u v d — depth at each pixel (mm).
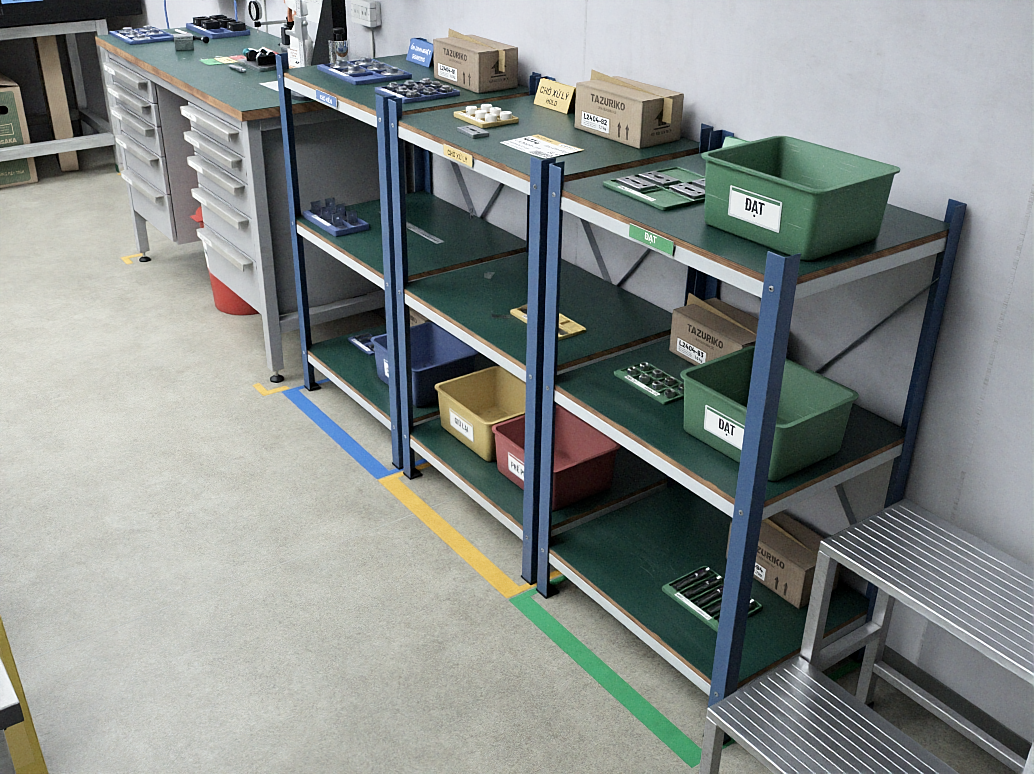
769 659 2090
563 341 2382
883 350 2071
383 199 2592
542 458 2313
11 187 5049
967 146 1816
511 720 2133
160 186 3781
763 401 1719
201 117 3181
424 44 2953
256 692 2193
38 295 3947
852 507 2243
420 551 2613
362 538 2658
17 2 4656
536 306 2177
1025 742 2040
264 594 2465
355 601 2447
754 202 1736
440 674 2244
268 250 3172
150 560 2572
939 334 1959
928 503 2080
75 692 2188
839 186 1648
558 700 2182
